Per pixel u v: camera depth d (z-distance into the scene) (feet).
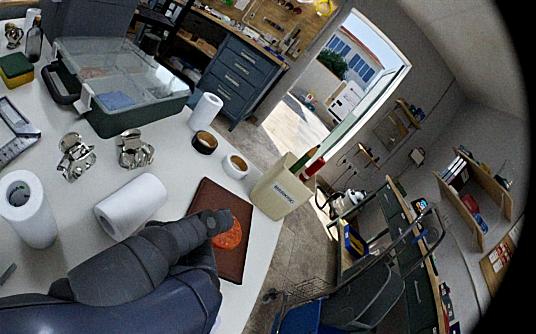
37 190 0.308
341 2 4.932
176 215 0.773
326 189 7.857
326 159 7.583
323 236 5.314
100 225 0.558
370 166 6.384
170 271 0.217
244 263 0.728
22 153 0.500
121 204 0.527
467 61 2.042
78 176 0.612
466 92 2.950
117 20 1.192
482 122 2.083
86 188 0.615
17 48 0.757
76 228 0.494
